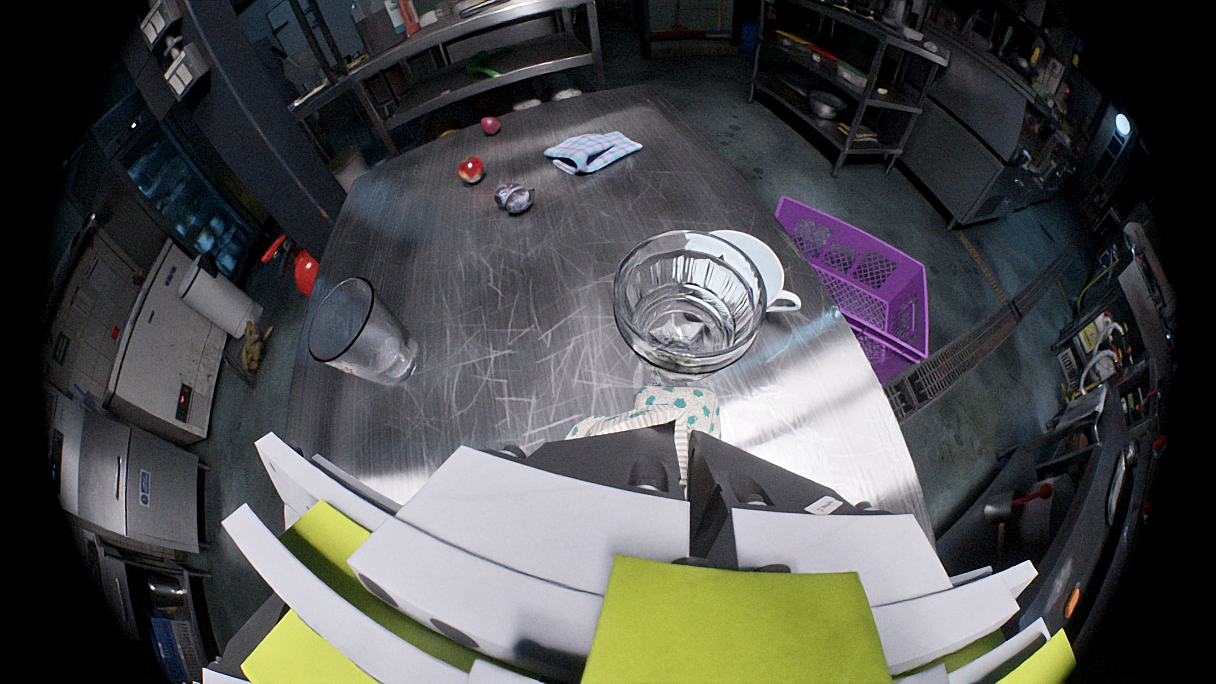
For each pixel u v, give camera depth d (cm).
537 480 5.1
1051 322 81.3
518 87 80.7
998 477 52.1
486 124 48.4
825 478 21.9
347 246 42.1
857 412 23.9
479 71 68.7
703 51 234.6
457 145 51.3
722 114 174.4
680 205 37.0
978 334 91.3
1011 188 82.1
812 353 26.9
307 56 69.0
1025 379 74.6
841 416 24.0
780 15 341.1
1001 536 36.1
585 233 36.1
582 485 5.1
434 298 34.2
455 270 35.8
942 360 89.2
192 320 102.2
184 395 87.6
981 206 92.0
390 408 28.5
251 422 106.1
